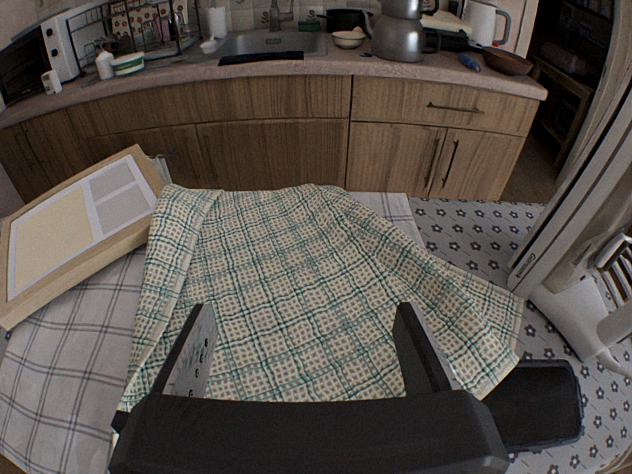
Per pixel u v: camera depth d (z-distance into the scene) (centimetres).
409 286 30.9
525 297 29.5
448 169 101.5
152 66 84.3
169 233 32.5
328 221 36.0
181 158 101.7
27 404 20.6
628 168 16.5
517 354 25.9
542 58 203.9
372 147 99.5
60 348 25.5
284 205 39.4
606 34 140.5
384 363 25.7
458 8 104.5
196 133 94.9
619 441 17.0
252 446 6.4
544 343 26.3
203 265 33.2
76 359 25.0
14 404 20.1
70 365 24.4
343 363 25.9
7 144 87.2
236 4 106.6
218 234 36.3
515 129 90.6
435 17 89.3
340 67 77.7
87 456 18.7
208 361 12.8
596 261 22.3
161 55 90.5
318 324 28.5
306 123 93.3
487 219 38.7
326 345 27.1
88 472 17.6
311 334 27.9
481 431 6.5
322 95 86.2
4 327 24.3
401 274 31.7
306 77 82.1
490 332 23.9
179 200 35.2
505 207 40.5
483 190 111.7
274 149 100.4
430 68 76.8
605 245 21.0
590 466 16.5
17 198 107.7
